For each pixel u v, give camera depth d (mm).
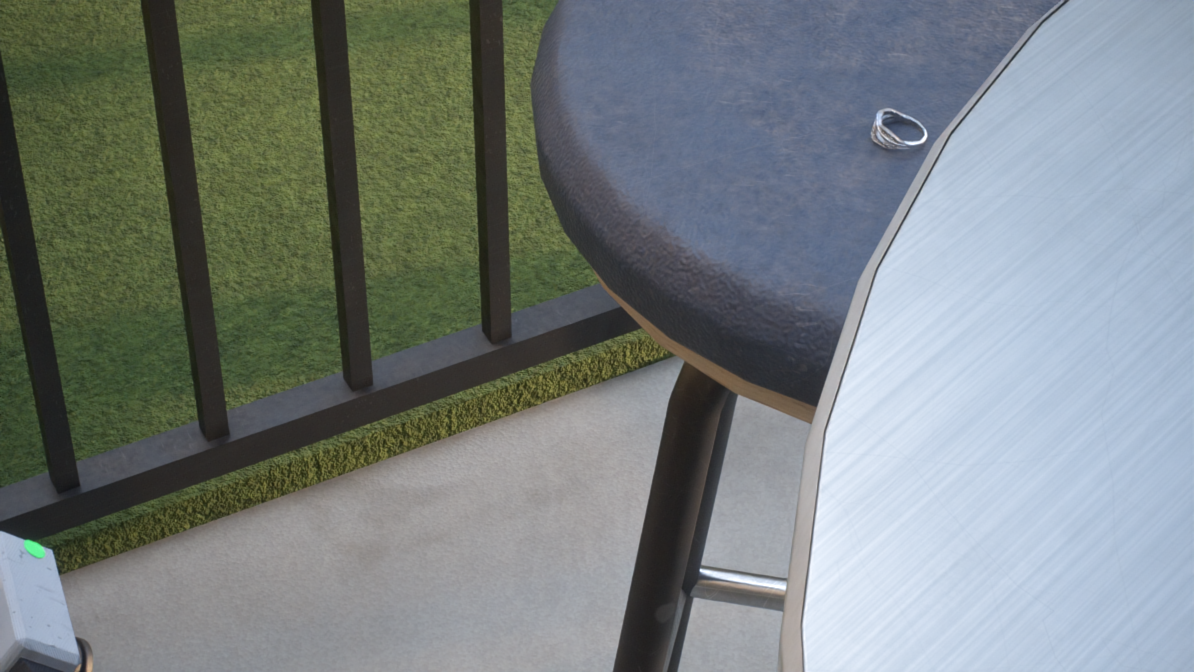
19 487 1743
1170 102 493
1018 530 409
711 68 999
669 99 986
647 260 939
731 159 958
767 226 932
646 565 1077
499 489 1903
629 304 960
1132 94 495
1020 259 459
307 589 1829
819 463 420
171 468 1765
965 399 432
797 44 1010
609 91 993
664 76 997
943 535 409
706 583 1456
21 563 550
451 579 1836
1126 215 468
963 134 486
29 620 536
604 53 1012
